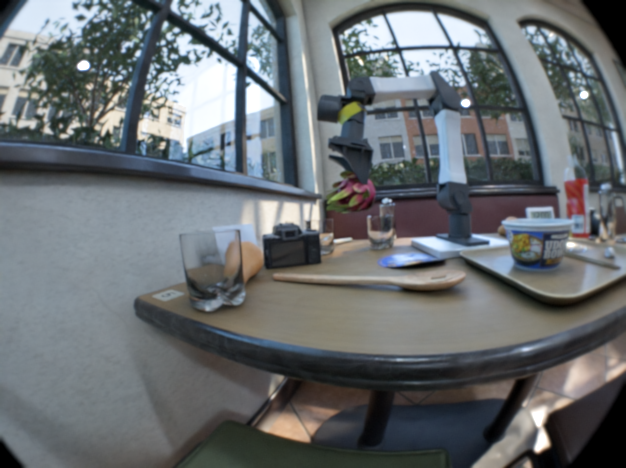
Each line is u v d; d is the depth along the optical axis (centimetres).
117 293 28.5
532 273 18.9
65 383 14.6
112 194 28.9
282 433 59.3
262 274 41.3
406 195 117.3
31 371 9.8
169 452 26.0
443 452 15.2
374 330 17.4
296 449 22.0
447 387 10.5
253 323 20.8
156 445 24.3
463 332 13.5
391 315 19.7
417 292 24.5
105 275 26.9
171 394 33.4
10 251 11.6
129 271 31.4
